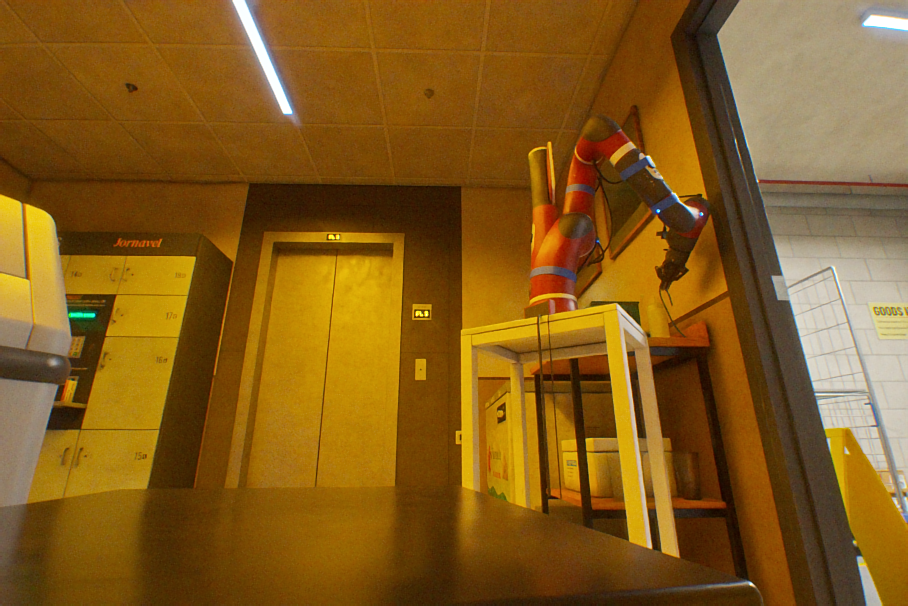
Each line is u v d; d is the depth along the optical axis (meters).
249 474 2.958
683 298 1.704
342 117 2.869
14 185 3.351
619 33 2.283
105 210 3.441
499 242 3.464
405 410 3.013
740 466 1.369
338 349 3.264
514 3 2.132
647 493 1.502
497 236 3.481
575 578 0.114
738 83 2.471
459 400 3.048
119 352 2.597
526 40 2.328
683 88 1.692
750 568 1.318
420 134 3.029
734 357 1.404
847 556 1.103
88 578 0.112
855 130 2.830
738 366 1.385
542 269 1.251
